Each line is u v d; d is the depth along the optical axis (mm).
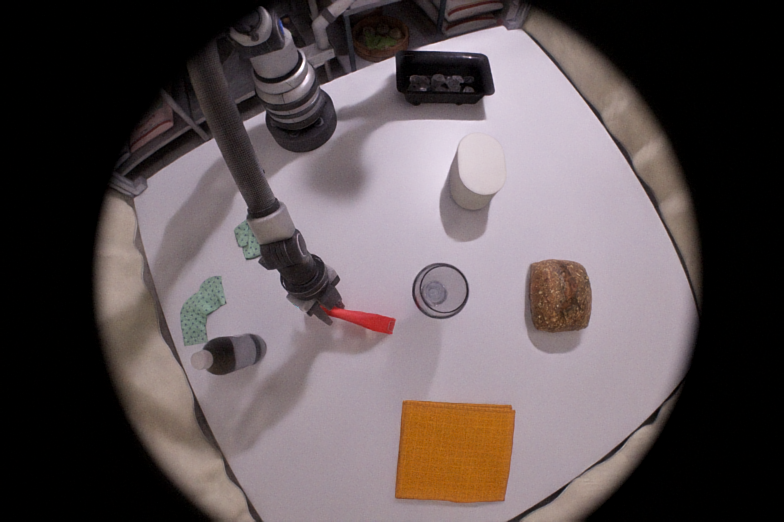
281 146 649
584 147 674
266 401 572
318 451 560
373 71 692
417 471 544
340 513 540
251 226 289
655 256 636
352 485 551
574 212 646
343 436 565
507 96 689
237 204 632
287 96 500
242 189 264
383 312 604
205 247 616
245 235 614
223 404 568
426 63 659
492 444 553
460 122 673
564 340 602
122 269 537
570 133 678
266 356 585
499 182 548
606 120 676
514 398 583
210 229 623
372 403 577
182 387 549
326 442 563
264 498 540
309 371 583
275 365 583
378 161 653
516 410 579
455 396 582
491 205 643
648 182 657
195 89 197
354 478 553
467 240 630
